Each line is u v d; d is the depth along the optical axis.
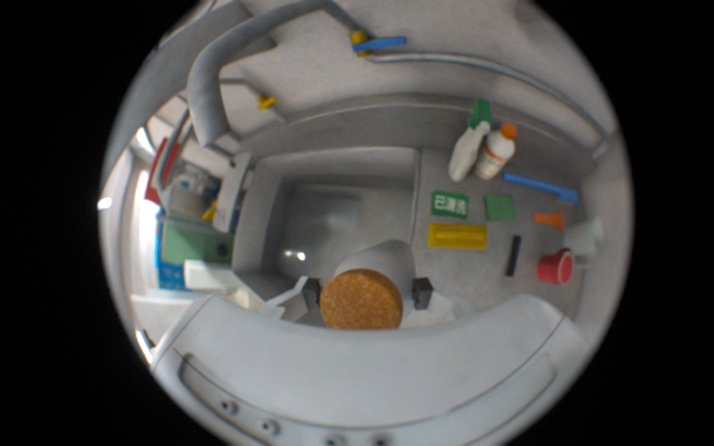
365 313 0.077
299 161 0.653
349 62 0.236
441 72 0.213
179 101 0.184
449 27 0.103
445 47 0.150
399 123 0.352
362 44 0.154
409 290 0.097
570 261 0.123
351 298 0.080
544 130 0.162
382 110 0.319
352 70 0.259
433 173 0.393
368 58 0.197
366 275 0.081
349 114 0.351
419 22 0.114
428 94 0.277
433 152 0.407
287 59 0.214
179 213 0.435
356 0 0.082
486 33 0.077
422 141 0.399
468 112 0.245
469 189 0.352
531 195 0.278
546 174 0.261
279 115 0.390
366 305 0.077
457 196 0.356
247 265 0.676
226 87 0.248
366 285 0.079
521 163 0.305
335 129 0.421
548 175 0.257
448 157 0.389
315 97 0.355
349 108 0.334
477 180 0.349
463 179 0.349
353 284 0.081
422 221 0.374
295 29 0.135
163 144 0.188
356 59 0.227
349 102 0.342
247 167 0.649
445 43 0.141
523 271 0.247
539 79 0.084
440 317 0.074
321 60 0.230
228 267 0.855
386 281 0.082
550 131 0.153
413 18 0.108
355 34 0.142
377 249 0.119
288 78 0.277
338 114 0.355
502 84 0.165
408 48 0.179
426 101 0.273
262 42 0.128
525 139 0.221
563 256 0.140
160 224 1.785
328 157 0.582
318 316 0.507
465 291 0.296
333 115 0.360
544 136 0.169
